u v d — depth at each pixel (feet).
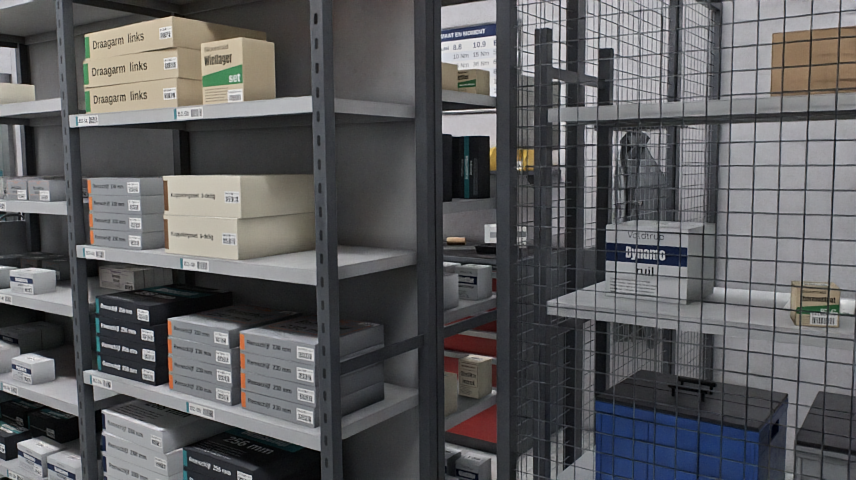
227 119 7.511
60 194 7.420
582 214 7.470
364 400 5.975
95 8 7.924
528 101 6.643
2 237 9.655
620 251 5.737
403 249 6.449
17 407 9.352
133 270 7.851
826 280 10.929
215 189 5.904
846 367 10.874
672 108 5.533
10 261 9.160
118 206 6.680
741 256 11.579
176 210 6.197
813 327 5.198
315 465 6.556
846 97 4.884
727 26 11.415
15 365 8.089
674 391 6.302
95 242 6.947
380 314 6.659
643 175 11.928
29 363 7.906
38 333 9.350
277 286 7.389
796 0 10.846
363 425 5.753
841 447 5.154
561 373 13.357
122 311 6.803
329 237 5.161
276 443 6.536
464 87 7.050
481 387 7.329
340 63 6.681
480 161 7.113
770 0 11.043
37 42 9.458
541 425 6.378
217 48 5.791
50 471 7.799
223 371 6.069
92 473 7.241
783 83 5.251
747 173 11.428
